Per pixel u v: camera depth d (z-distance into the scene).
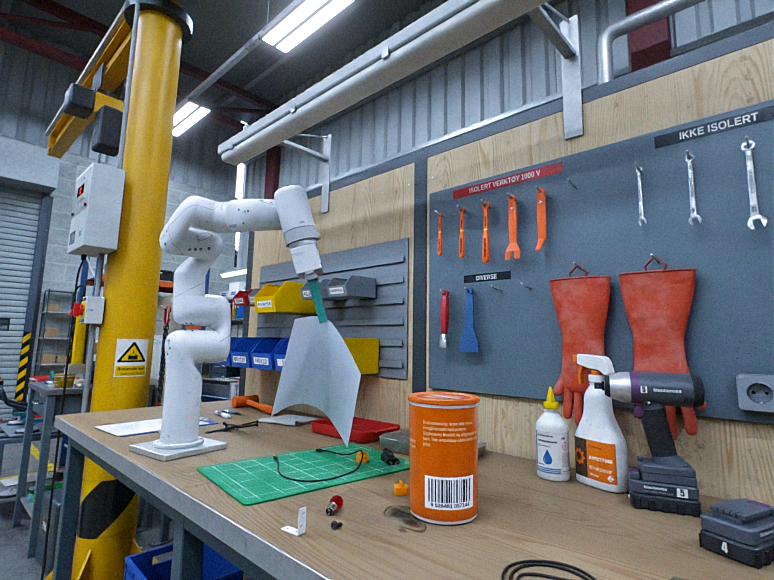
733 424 0.900
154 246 2.247
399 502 0.838
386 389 1.563
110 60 3.171
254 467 1.039
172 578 0.970
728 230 0.930
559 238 1.179
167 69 2.360
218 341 1.265
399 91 5.831
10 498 2.896
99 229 2.030
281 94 7.832
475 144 1.420
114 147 2.915
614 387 0.882
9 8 5.631
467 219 1.390
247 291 2.126
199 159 8.020
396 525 0.732
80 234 2.036
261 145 1.636
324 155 1.934
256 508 0.795
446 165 1.492
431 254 1.474
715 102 0.984
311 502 0.830
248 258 2.349
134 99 2.270
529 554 0.640
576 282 1.083
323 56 6.768
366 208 1.747
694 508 0.795
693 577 0.585
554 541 0.684
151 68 2.305
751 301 0.891
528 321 1.212
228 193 8.352
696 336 0.947
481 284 1.328
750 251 0.901
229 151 1.742
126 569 1.705
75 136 3.964
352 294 1.547
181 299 1.233
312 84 7.319
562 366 1.101
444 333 1.349
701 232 0.962
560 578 0.568
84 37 6.420
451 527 0.729
